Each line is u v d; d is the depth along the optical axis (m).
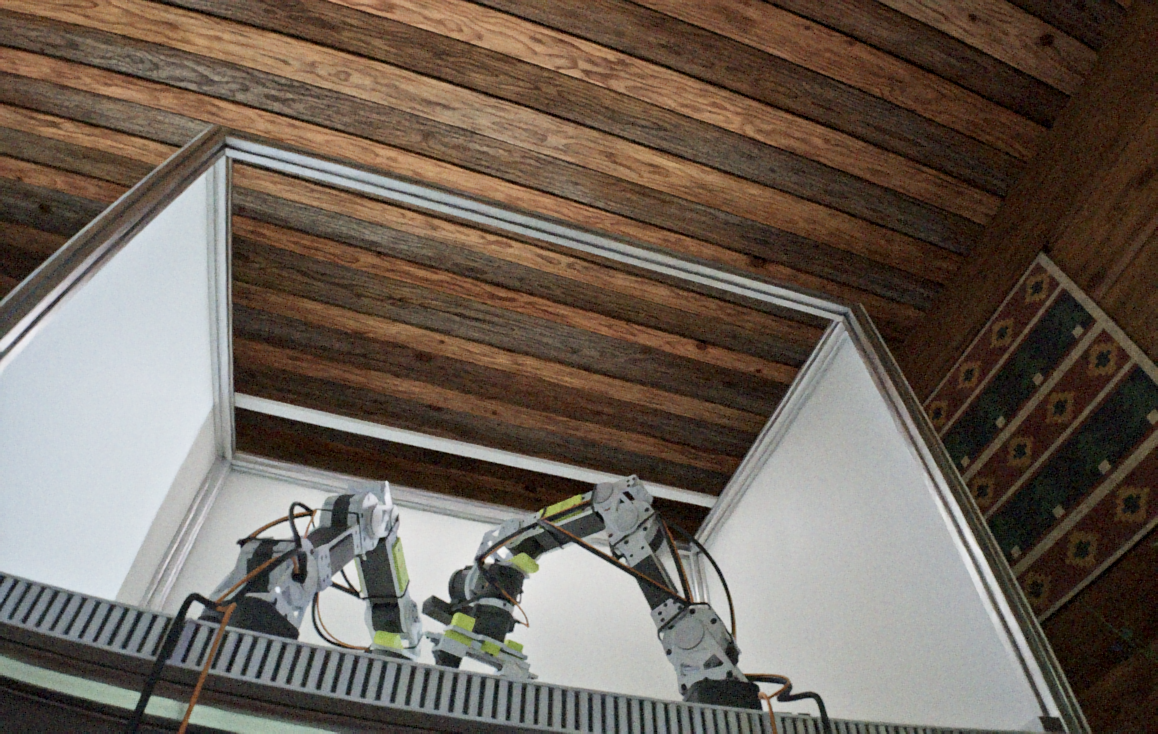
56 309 0.834
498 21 1.559
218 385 1.643
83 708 0.516
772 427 1.736
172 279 1.271
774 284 1.483
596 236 1.400
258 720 0.536
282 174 1.793
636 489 1.105
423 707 0.555
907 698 1.099
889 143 1.746
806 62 1.615
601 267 1.966
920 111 1.684
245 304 2.038
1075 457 1.413
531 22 1.565
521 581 1.130
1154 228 1.349
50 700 0.510
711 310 2.060
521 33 1.576
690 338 2.134
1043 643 0.867
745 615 1.719
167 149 1.731
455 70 1.634
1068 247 1.572
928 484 1.134
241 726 0.528
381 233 1.904
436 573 1.782
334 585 1.008
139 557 1.386
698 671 0.825
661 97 1.670
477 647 1.043
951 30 1.558
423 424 2.356
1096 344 1.425
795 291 1.488
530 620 1.760
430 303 2.049
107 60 1.586
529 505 2.544
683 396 2.273
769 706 0.613
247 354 2.155
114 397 1.135
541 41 1.588
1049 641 1.363
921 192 1.822
